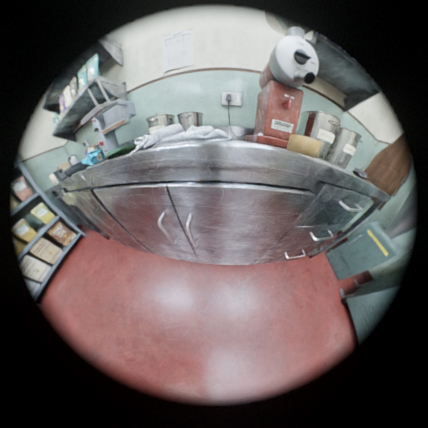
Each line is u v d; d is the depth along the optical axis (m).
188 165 0.148
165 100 0.399
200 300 0.493
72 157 0.421
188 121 0.376
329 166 0.111
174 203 0.213
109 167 0.147
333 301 0.283
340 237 0.385
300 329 0.237
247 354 0.193
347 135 0.210
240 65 0.237
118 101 0.216
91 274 0.437
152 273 0.611
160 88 0.336
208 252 0.420
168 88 0.344
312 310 0.308
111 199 0.224
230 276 0.633
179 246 0.403
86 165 0.333
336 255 0.496
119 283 0.478
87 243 0.673
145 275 0.587
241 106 0.425
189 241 0.361
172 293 0.514
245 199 0.190
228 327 0.348
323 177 0.129
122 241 0.553
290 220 0.227
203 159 0.140
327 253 0.606
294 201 0.181
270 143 0.293
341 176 0.115
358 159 0.387
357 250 0.302
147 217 0.266
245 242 0.324
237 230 0.271
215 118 0.494
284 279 0.559
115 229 0.402
